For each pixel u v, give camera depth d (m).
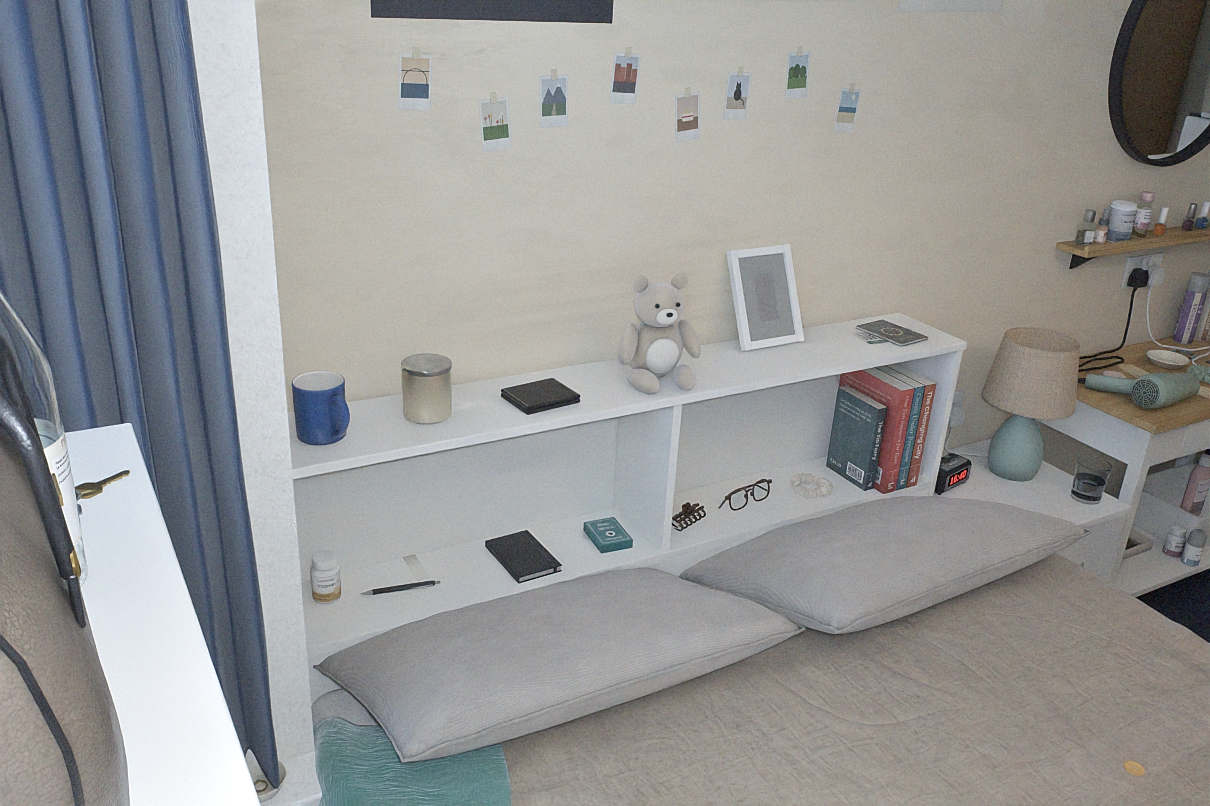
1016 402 2.395
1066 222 2.576
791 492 2.254
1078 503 2.423
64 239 0.987
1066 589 1.947
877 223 2.260
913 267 2.368
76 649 0.468
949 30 2.154
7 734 0.417
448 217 1.762
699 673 1.566
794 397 2.299
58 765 0.438
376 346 1.787
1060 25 2.307
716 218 2.041
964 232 2.407
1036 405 2.378
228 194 1.134
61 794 0.443
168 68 1.023
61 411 1.122
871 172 2.196
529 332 1.928
